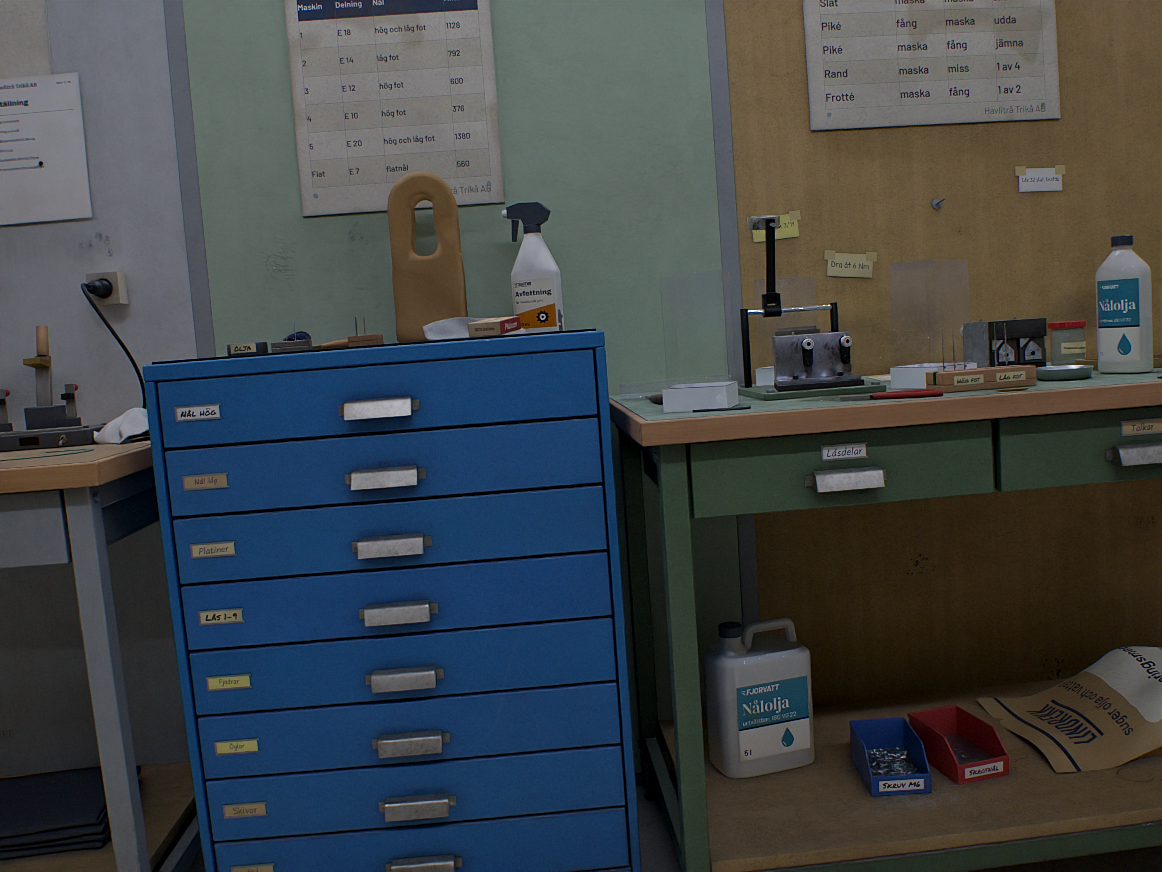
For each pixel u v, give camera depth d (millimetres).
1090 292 2201
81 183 2041
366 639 1608
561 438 1594
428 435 1581
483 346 1569
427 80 2066
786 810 1726
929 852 1595
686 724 1539
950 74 2129
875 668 2254
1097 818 1610
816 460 1511
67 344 2080
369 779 1629
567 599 1620
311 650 1603
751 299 2157
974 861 1598
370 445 1577
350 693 1613
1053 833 1608
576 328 2141
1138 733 1809
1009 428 1524
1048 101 2147
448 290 1939
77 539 1505
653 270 2139
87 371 2088
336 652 1606
